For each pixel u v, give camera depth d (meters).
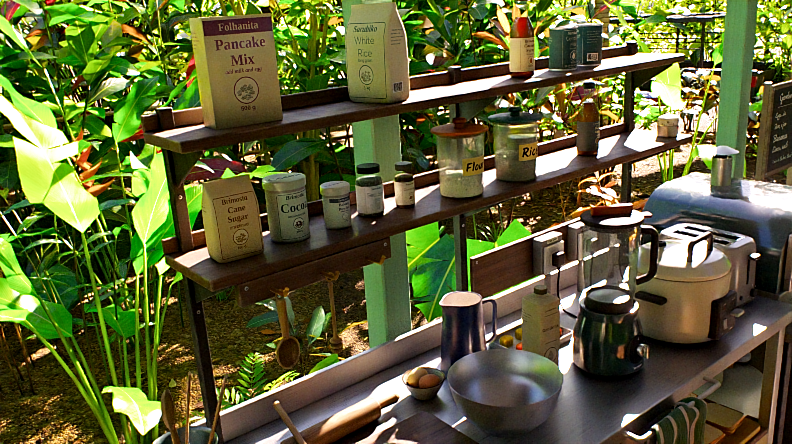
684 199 2.381
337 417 1.550
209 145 1.231
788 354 2.132
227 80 1.285
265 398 1.619
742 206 2.246
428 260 4.076
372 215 1.540
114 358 3.949
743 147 2.973
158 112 1.318
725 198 2.308
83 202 2.679
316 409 1.682
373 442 1.511
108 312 3.674
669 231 2.163
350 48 1.506
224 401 3.500
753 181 2.458
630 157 1.988
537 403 1.444
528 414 1.452
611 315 1.687
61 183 2.626
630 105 2.263
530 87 1.727
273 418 1.644
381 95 1.483
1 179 3.930
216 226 1.295
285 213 1.391
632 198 6.968
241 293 1.282
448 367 1.761
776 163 3.025
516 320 2.075
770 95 2.878
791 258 2.102
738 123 2.904
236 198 1.312
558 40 1.880
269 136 1.301
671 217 2.370
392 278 1.862
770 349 2.105
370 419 1.589
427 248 4.133
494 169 1.906
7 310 2.602
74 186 2.620
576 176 1.847
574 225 2.166
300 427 1.614
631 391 1.674
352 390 1.755
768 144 2.942
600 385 1.707
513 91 1.691
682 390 1.689
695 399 1.647
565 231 2.168
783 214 2.151
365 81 1.502
